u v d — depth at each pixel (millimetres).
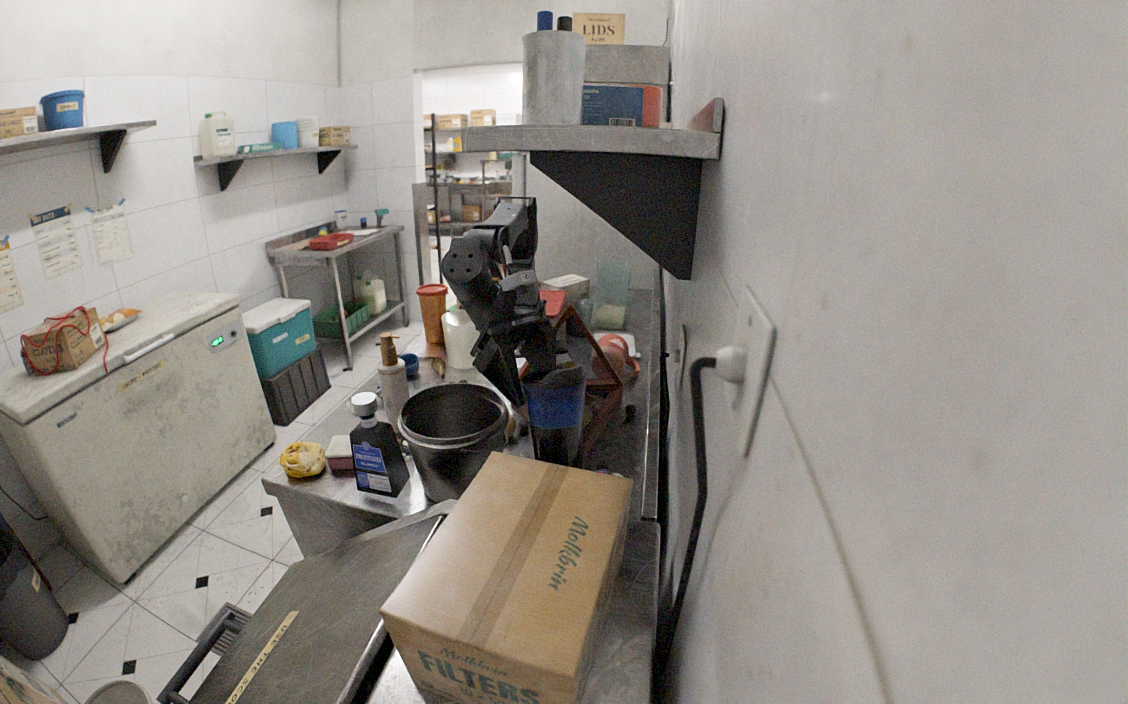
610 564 332
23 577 803
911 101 88
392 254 3633
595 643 322
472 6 2703
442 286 1283
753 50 265
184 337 1539
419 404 752
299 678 353
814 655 113
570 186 611
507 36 2774
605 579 315
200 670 1018
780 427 189
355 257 3702
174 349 1490
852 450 118
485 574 303
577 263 1944
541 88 459
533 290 1067
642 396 1054
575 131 425
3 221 978
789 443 174
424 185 3466
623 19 2187
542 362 677
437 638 258
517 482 396
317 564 596
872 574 93
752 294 254
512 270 616
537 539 336
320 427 889
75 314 1140
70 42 1042
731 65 355
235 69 2065
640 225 618
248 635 496
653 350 1071
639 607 405
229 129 2009
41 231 1167
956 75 68
